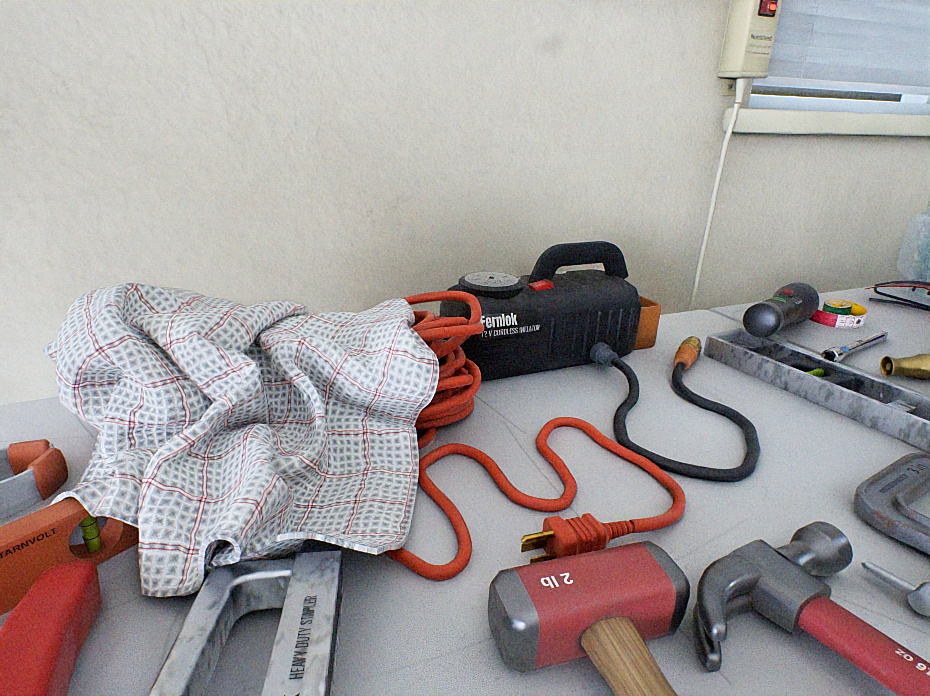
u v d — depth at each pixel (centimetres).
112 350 37.8
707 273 94.0
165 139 57.6
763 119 84.1
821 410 55.7
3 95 51.6
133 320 41.2
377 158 66.5
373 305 72.8
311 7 58.6
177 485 34.6
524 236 78.0
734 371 63.4
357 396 42.3
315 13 58.9
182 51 55.6
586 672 29.0
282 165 62.8
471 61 66.9
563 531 35.2
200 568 30.5
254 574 30.5
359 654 29.6
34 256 56.7
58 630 26.0
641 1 72.6
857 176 100.1
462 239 74.5
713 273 94.6
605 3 70.8
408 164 68.2
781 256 99.6
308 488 41.1
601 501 41.7
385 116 65.2
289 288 67.8
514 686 28.2
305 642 25.3
